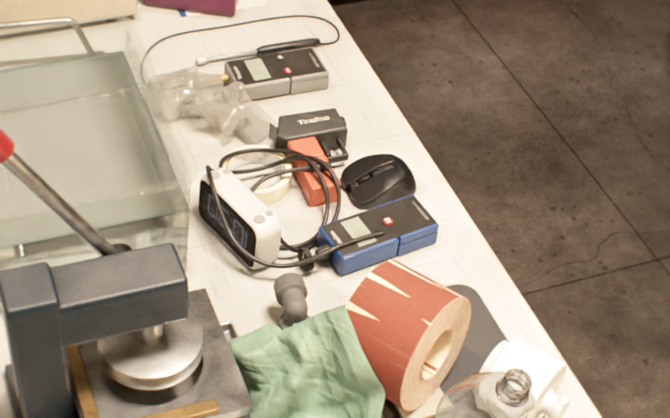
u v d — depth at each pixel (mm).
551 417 1245
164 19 1824
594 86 3154
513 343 1259
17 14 1719
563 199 2798
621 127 3030
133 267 1122
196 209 1512
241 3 1875
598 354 2442
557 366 1242
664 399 2366
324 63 1774
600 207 2789
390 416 1289
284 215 1518
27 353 1098
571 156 2922
